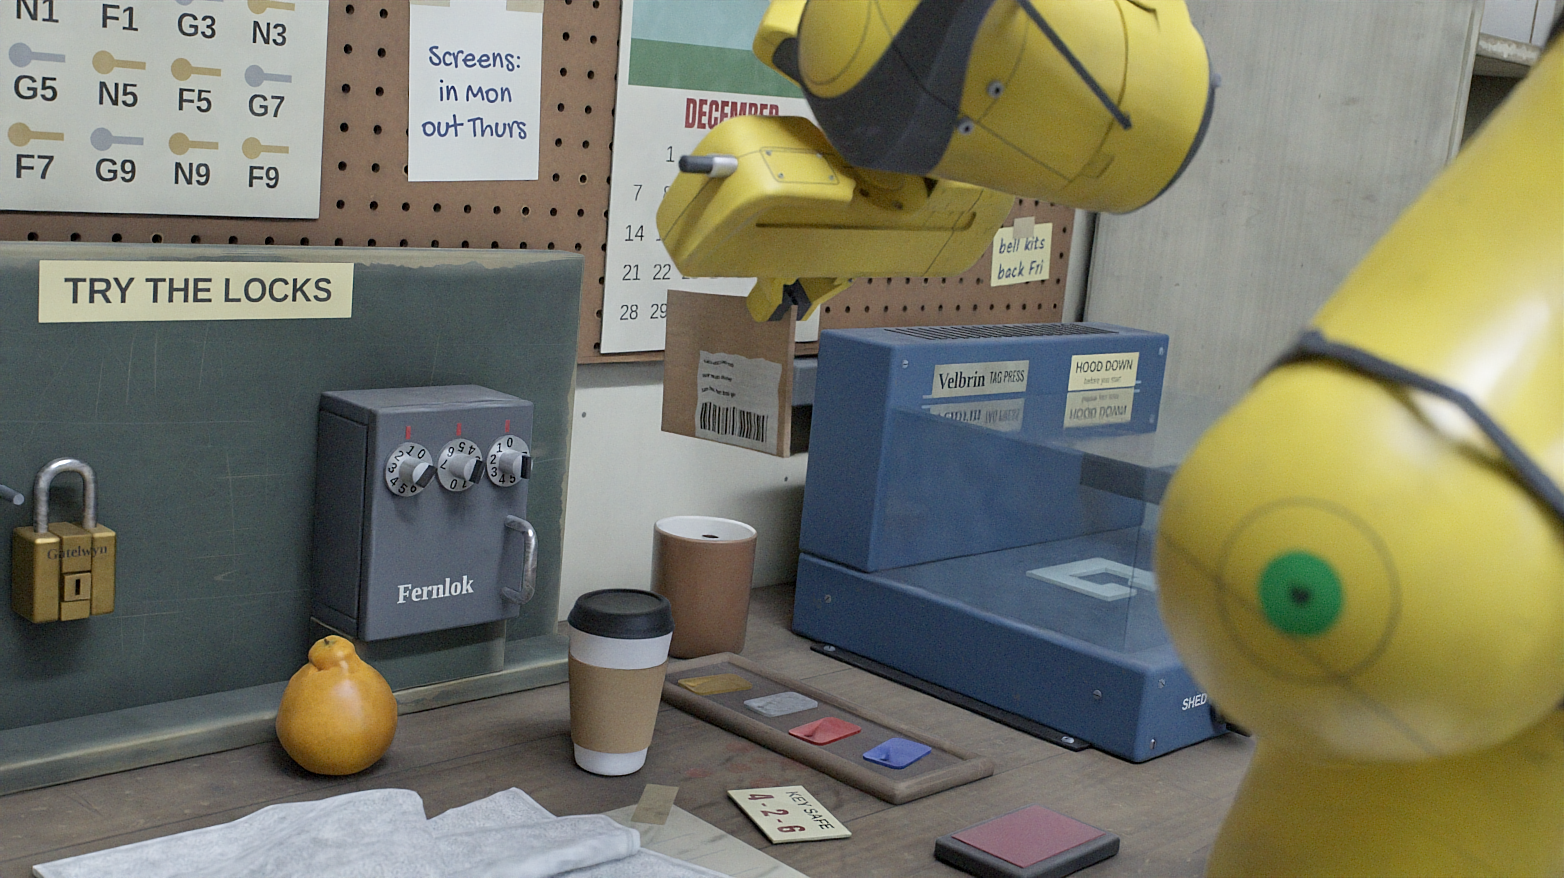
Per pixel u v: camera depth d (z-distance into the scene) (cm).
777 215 87.7
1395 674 40.7
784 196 84.7
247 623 114.4
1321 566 40.8
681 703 124.3
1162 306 176.0
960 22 67.0
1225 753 126.9
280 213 115.9
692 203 86.5
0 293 99.0
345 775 107.2
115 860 92.0
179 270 106.2
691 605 134.3
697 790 110.4
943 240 96.0
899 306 162.0
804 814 107.3
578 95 131.4
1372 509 40.5
